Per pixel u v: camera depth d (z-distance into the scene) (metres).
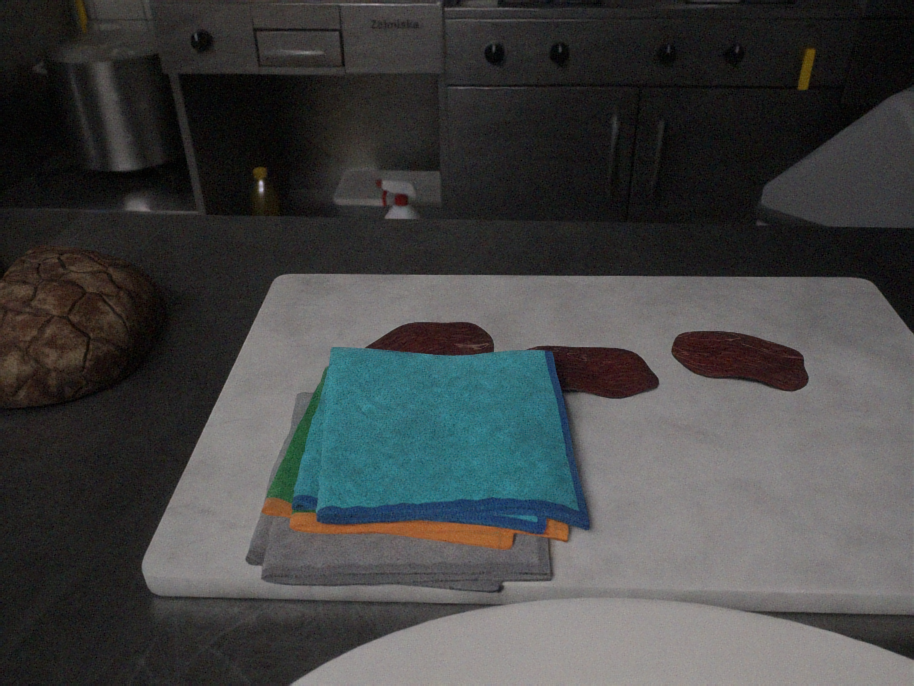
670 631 0.347
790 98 1.672
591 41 1.636
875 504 0.419
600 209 1.837
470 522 0.388
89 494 0.457
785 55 1.621
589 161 1.778
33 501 0.453
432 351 0.532
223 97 2.040
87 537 0.430
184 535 0.409
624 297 0.597
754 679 0.332
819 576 0.381
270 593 0.391
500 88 1.707
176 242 0.720
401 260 0.684
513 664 0.338
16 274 0.547
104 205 2.024
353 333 0.563
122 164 2.077
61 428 0.506
